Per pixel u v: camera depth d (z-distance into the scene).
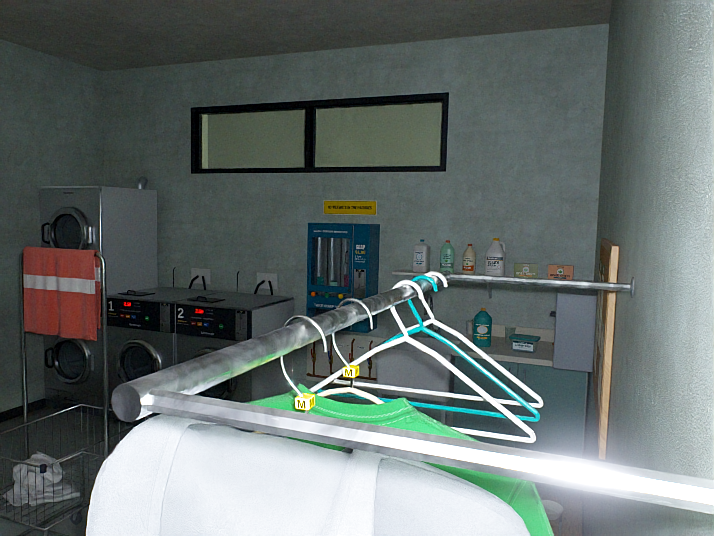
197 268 5.316
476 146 4.300
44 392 5.149
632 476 0.260
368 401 4.783
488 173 4.282
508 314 4.305
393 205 4.575
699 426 0.472
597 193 4.016
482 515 0.532
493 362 1.069
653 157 0.901
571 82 4.024
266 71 4.905
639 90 1.225
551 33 4.049
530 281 1.136
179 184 5.329
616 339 1.481
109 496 0.538
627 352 1.152
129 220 5.000
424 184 4.469
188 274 5.367
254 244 5.078
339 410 0.720
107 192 4.752
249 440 0.592
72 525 3.227
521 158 4.187
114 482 0.540
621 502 1.097
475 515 0.533
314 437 0.319
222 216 5.180
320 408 0.730
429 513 0.552
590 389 3.376
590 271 4.071
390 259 4.618
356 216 4.699
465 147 4.330
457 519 0.539
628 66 1.630
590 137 4.006
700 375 0.479
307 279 4.644
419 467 0.552
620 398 1.255
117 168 5.586
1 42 4.598
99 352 4.809
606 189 2.708
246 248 5.111
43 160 5.012
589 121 4.000
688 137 0.601
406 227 4.549
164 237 5.438
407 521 0.564
